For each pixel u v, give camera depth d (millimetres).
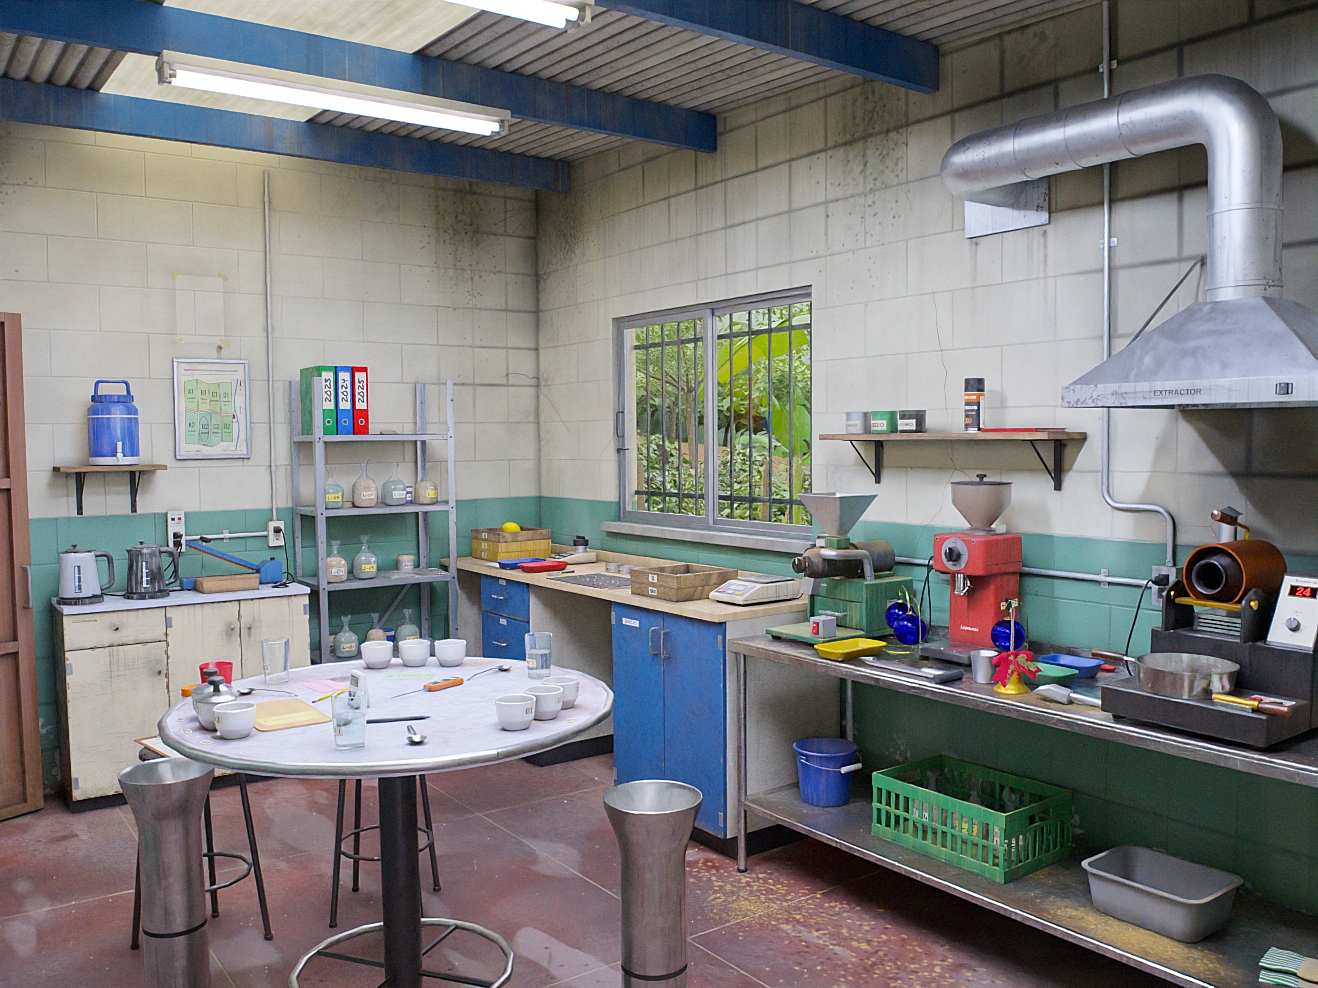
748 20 3171
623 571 4919
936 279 3720
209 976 2723
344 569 5033
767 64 3960
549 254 5802
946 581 3743
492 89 4013
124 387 4740
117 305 4708
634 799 2566
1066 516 3351
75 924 3365
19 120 4163
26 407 4517
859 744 4109
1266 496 2853
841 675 3312
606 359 5399
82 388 4641
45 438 4565
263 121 4691
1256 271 2520
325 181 5222
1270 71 2788
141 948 3208
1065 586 3364
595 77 4110
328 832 4191
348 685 2727
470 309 5702
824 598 3820
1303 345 2304
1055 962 3083
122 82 4207
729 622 3820
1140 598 2996
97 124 4307
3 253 4440
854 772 4053
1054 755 3418
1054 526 3387
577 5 2825
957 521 3694
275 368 5124
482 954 3183
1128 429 3170
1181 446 3040
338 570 5004
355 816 3597
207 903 3533
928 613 3813
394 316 5459
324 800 4568
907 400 3850
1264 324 2419
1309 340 2334
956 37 3572
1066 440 3340
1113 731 2578
